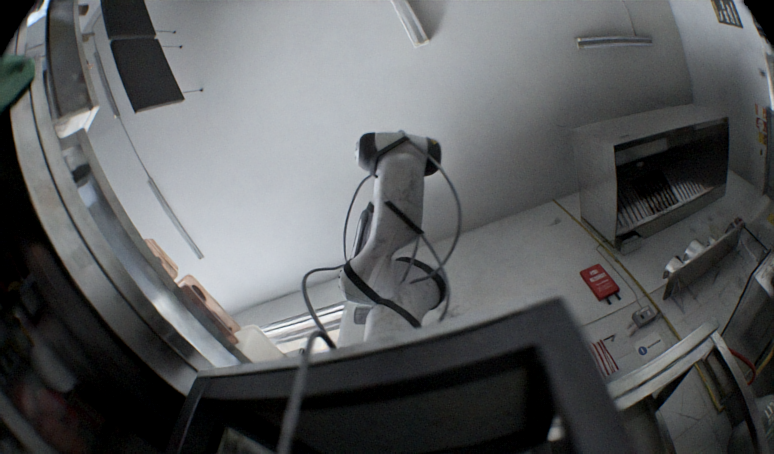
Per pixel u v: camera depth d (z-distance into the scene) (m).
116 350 0.423
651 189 1.549
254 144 2.207
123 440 0.399
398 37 1.708
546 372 0.177
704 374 0.651
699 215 1.298
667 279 1.137
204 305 0.936
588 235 1.889
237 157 2.268
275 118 2.083
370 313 0.524
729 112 0.886
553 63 1.707
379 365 0.236
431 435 0.385
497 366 0.206
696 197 1.313
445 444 0.416
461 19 1.584
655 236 1.486
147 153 2.134
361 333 2.178
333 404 0.246
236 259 2.940
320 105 2.038
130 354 0.315
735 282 0.757
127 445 0.403
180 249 2.867
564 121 2.005
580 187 1.837
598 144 1.344
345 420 0.351
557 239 2.033
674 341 0.915
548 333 0.189
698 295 0.958
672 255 1.281
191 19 1.390
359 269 0.600
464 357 0.209
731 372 0.263
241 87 1.890
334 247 2.835
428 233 2.727
